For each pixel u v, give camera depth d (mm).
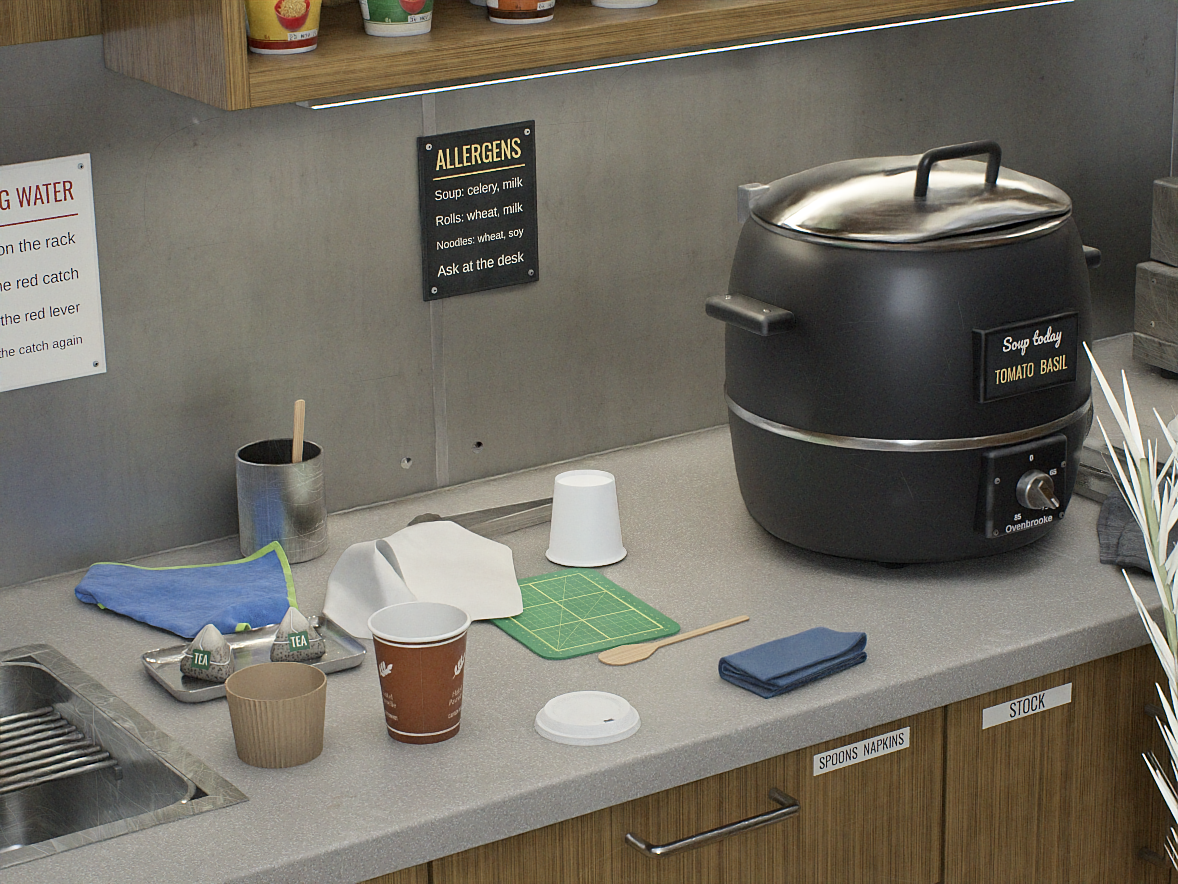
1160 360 3065
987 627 2413
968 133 3038
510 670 2345
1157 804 2580
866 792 2376
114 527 2594
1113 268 3206
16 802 2416
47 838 2423
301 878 2035
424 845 2087
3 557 2541
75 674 2351
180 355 2588
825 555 2585
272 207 2601
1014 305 2443
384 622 2230
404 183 2671
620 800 2179
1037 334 2454
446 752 2193
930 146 3013
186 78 2341
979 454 2466
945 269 2424
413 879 2140
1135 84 3154
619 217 2816
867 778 2373
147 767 2214
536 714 2259
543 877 2209
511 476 2814
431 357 2736
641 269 2847
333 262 2651
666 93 2810
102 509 2583
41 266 2486
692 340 2904
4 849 2424
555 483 2572
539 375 2811
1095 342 3214
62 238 2490
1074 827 2527
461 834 2103
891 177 2523
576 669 2344
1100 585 2500
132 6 2404
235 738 2185
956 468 2466
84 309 2519
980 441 2459
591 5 2556
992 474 2464
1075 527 2642
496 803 2114
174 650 2373
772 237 2500
